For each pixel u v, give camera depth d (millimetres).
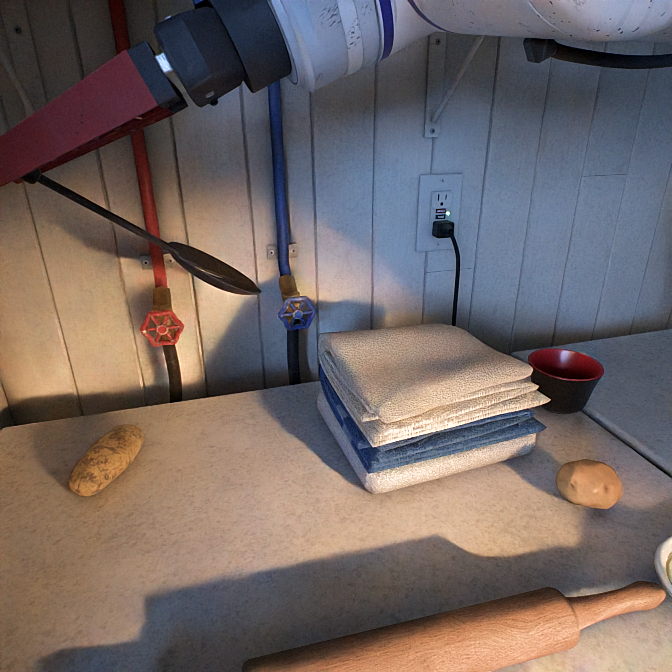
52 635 353
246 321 741
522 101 727
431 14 277
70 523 451
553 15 193
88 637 351
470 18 247
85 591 386
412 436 452
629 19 185
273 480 501
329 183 696
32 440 568
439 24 285
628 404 624
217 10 293
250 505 469
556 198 807
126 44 555
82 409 726
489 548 420
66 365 693
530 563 405
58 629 357
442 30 300
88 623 361
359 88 658
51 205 613
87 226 633
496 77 704
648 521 445
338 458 532
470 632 313
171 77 289
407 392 460
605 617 341
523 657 316
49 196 608
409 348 540
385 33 309
